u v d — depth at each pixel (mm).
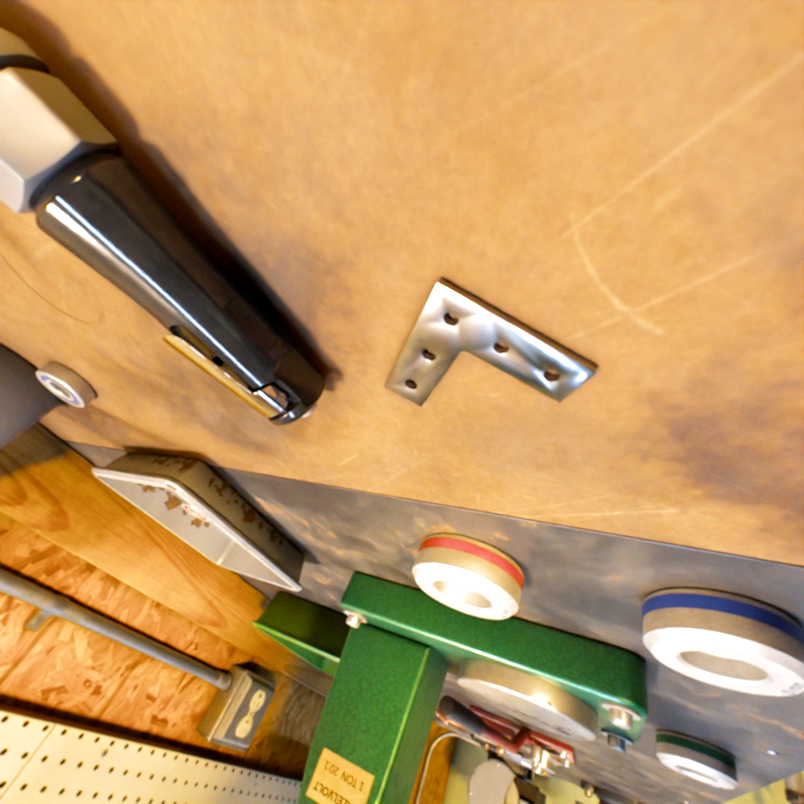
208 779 655
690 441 139
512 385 151
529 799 1288
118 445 405
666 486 159
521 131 94
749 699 277
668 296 108
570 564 234
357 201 121
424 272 130
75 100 127
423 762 1509
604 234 103
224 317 148
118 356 259
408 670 355
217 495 346
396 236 125
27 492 447
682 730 387
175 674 629
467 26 84
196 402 265
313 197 126
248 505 377
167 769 592
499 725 755
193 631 655
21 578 452
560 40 81
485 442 182
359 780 309
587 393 141
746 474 141
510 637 320
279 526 399
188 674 649
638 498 171
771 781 399
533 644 312
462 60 89
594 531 201
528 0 78
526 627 322
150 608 592
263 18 97
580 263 110
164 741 617
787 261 93
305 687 903
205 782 650
